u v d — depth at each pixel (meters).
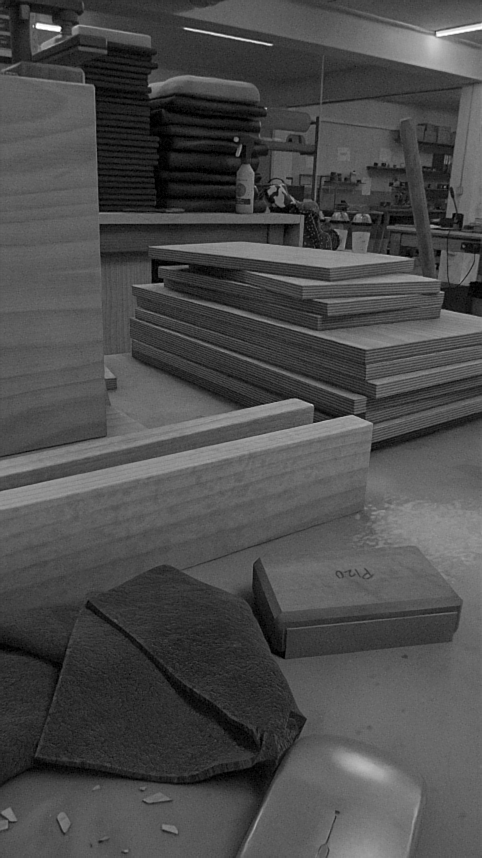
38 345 0.550
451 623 0.370
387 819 0.240
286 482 0.468
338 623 0.356
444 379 0.667
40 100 0.491
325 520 0.506
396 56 6.377
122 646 0.321
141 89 2.039
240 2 5.257
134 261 2.187
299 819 0.239
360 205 11.074
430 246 1.093
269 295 0.726
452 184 7.851
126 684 0.307
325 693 0.333
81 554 0.388
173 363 0.875
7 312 0.526
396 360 0.628
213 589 0.369
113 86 1.984
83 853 0.246
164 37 7.304
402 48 6.390
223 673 0.311
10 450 0.563
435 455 0.647
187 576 0.380
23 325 0.537
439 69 6.765
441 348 0.666
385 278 0.738
